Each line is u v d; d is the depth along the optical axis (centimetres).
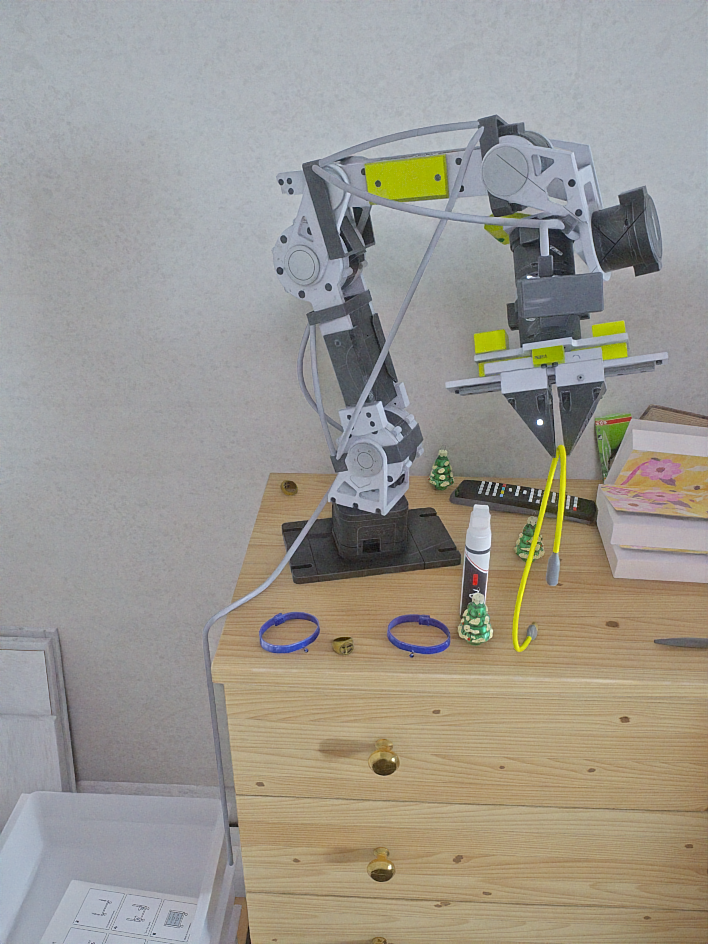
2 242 107.4
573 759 87.2
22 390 117.6
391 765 84.6
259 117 98.6
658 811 90.6
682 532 92.5
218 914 117.8
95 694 145.6
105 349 113.9
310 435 118.8
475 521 83.0
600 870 95.8
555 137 98.0
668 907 98.5
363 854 96.4
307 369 113.9
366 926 103.1
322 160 77.8
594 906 99.4
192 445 120.5
